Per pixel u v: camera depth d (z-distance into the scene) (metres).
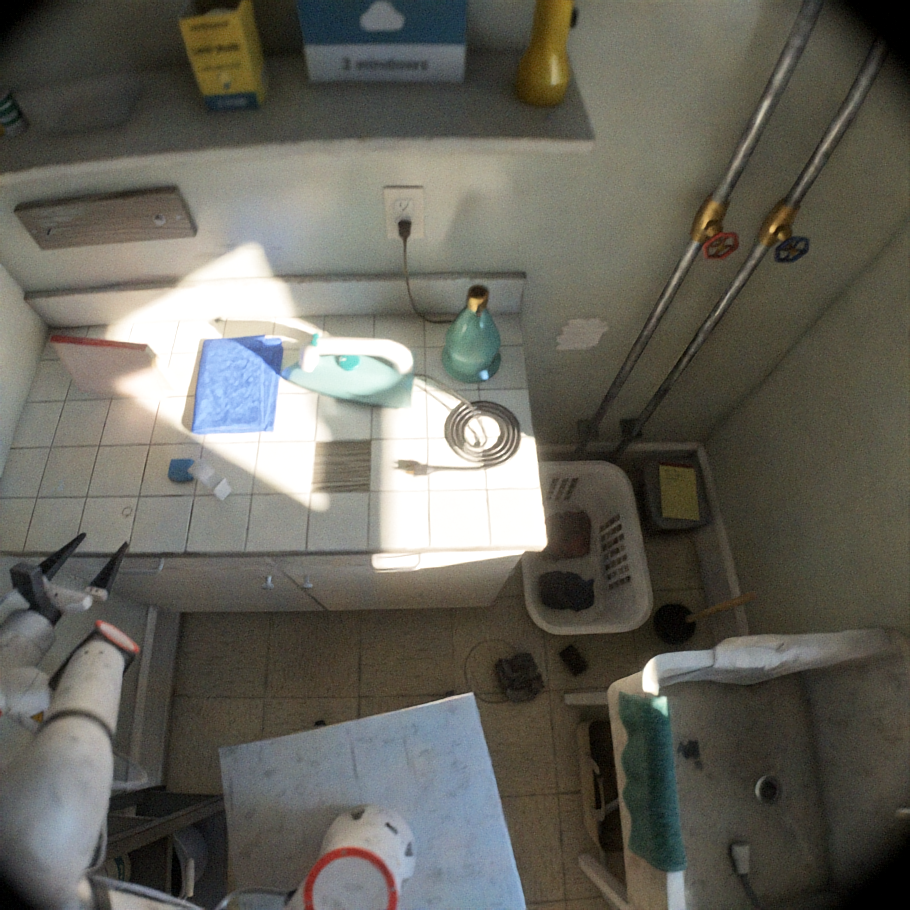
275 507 0.977
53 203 0.853
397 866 0.652
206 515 0.968
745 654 0.903
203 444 1.032
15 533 0.944
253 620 1.751
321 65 0.623
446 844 0.788
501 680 1.646
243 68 0.570
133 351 0.963
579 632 1.490
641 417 1.559
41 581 0.734
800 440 1.326
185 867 1.156
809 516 1.294
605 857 1.443
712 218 0.879
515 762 1.578
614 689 1.126
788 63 0.630
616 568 1.726
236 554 0.953
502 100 0.628
